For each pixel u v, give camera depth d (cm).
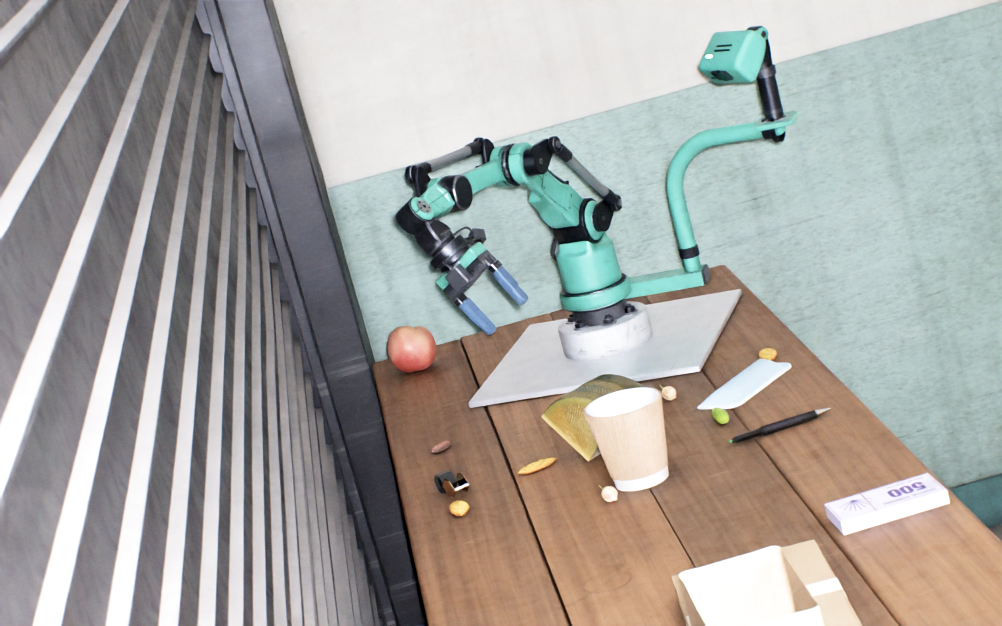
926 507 254.9
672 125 448.1
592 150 447.5
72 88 150.9
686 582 204.1
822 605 230.4
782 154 452.1
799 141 451.8
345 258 443.7
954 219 459.4
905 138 454.1
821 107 450.6
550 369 343.6
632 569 260.8
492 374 349.1
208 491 167.4
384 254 447.9
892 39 448.9
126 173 178.0
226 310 225.8
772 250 456.7
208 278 231.0
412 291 450.4
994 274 463.3
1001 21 450.5
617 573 260.8
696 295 366.5
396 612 390.2
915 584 236.5
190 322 193.0
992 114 454.9
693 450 294.9
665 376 327.9
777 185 453.5
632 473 284.7
